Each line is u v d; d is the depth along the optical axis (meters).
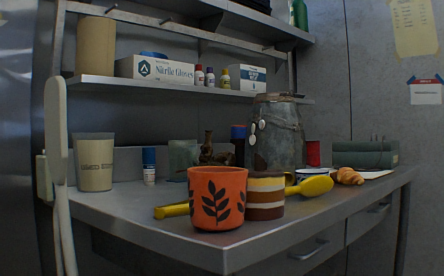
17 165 0.825
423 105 1.432
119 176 1.021
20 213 0.822
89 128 1.037
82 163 0.812
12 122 0.818
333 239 0.856
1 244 0.770
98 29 0.836
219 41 1.322
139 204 0.703
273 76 1.752
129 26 1.146
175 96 1.169
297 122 0.938
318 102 1.792
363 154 1.261
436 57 1.382
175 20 1.290
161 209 0.576
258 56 1.666
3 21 0.786
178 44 1.306
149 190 0.883
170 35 1.278
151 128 1.213
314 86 1.807
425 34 1.412
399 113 1.510
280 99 0.937
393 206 1.519
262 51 1.520
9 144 0.810
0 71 0.789
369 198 0.817
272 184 0.571
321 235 0.805
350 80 1.674
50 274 0.906
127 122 1.141
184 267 0.648
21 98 0.838
